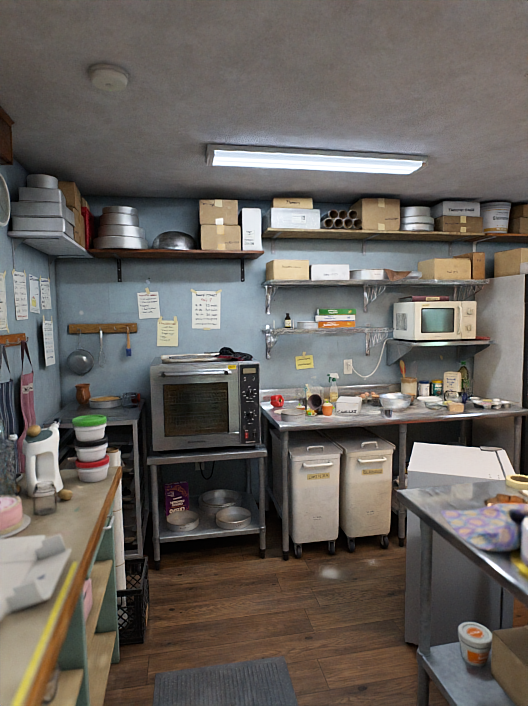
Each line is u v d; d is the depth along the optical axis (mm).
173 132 2126
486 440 3669
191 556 2960
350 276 3385
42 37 1379
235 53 1489
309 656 2066
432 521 1475
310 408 3037
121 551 2224
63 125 2022
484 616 1985
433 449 2368
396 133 2176
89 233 3006
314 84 1700
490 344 3591
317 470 2858
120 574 2223
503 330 3440
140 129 2084
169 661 2047
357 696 1840
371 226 3283
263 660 2041
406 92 1770
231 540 3166
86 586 1623
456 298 3769
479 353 3727
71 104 1823
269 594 2540
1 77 1603
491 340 3382
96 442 1831
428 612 1676
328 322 3505
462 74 1637
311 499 2867
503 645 1516
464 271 3416
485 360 3656
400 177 2884
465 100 1840
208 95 1773
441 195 3337
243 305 3452
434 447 2403
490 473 1998
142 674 1972
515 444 3149
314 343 3576
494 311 3533
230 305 3434
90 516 1525
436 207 3488
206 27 1350
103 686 1713
